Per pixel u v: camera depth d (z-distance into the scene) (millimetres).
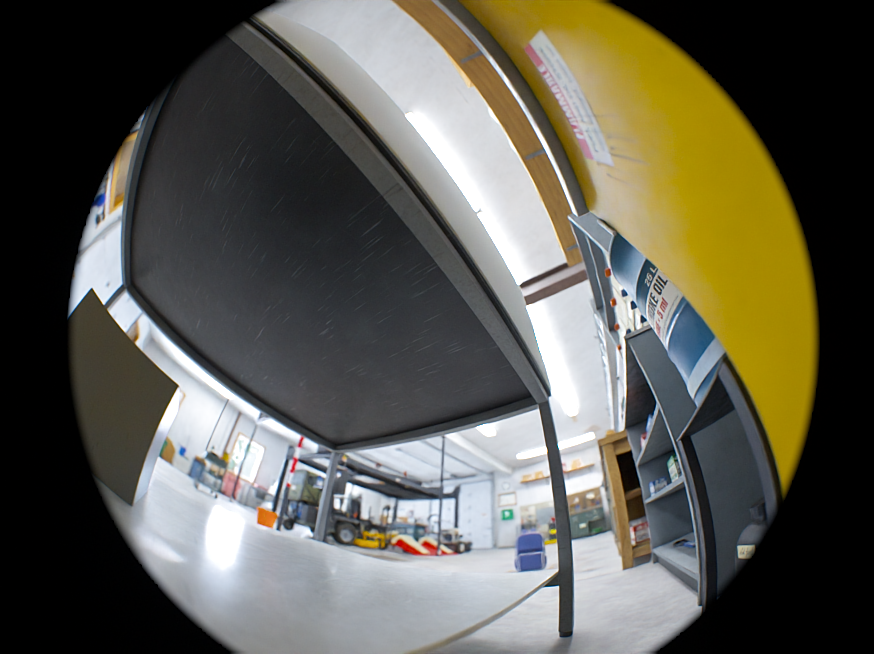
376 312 627
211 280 543
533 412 5337
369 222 460
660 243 213
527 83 259
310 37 258
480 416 954
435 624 162
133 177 201
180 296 579
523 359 676
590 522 5493
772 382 69
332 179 390
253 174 355
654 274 378
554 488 620
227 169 330
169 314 643
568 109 221
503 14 119
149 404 183
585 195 387
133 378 166
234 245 472
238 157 318
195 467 4189
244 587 117
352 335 689
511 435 6237
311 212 437
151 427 174
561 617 326
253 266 522
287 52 174
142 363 187
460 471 8768
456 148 1968
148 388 188
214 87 168
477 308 558
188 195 344
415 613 196
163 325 672
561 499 585
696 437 397
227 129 262
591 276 1682
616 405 3568
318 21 752
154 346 4393
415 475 9505
